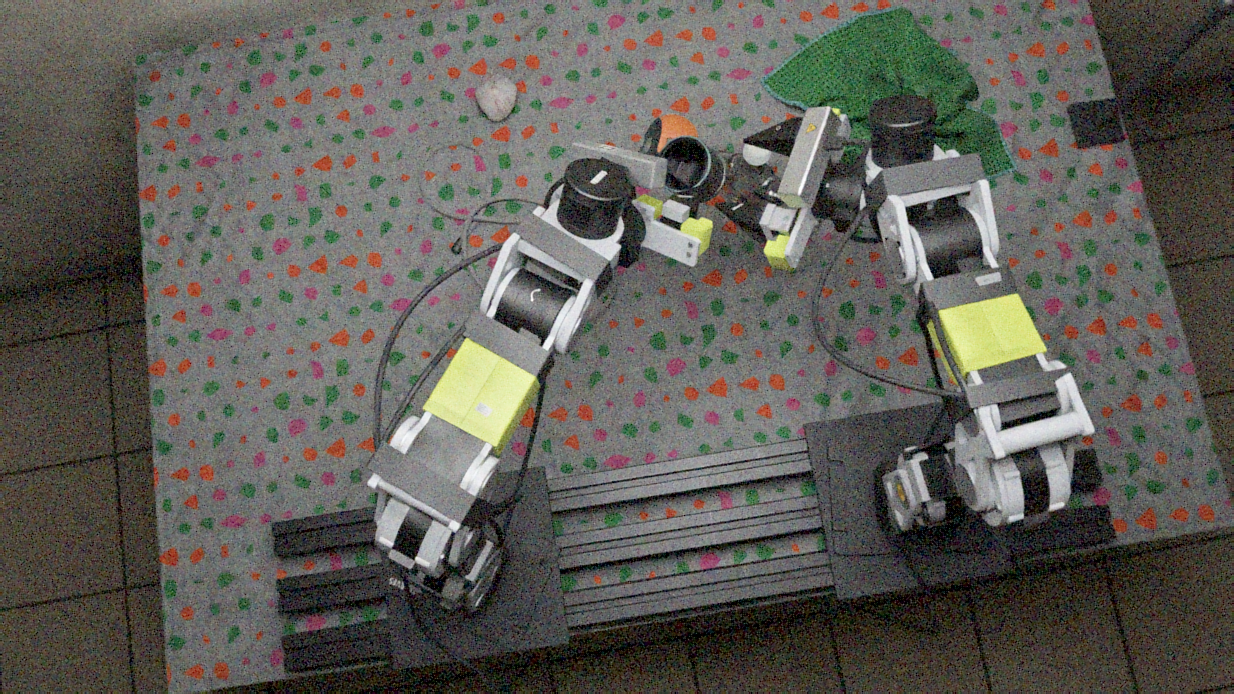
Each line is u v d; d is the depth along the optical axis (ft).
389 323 3.925
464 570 2.870
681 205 2.911
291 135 4.110
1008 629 6.388
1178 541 6.458
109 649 6.586
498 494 3.617
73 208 5.859
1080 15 4.084
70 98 4.638
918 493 2.994
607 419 3.811
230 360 3.919
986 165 3.938
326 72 4.164
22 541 6.760
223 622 3.708
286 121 4.124
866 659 6.385
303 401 3.873
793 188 2.694
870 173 2.643
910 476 3.029
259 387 3.892
